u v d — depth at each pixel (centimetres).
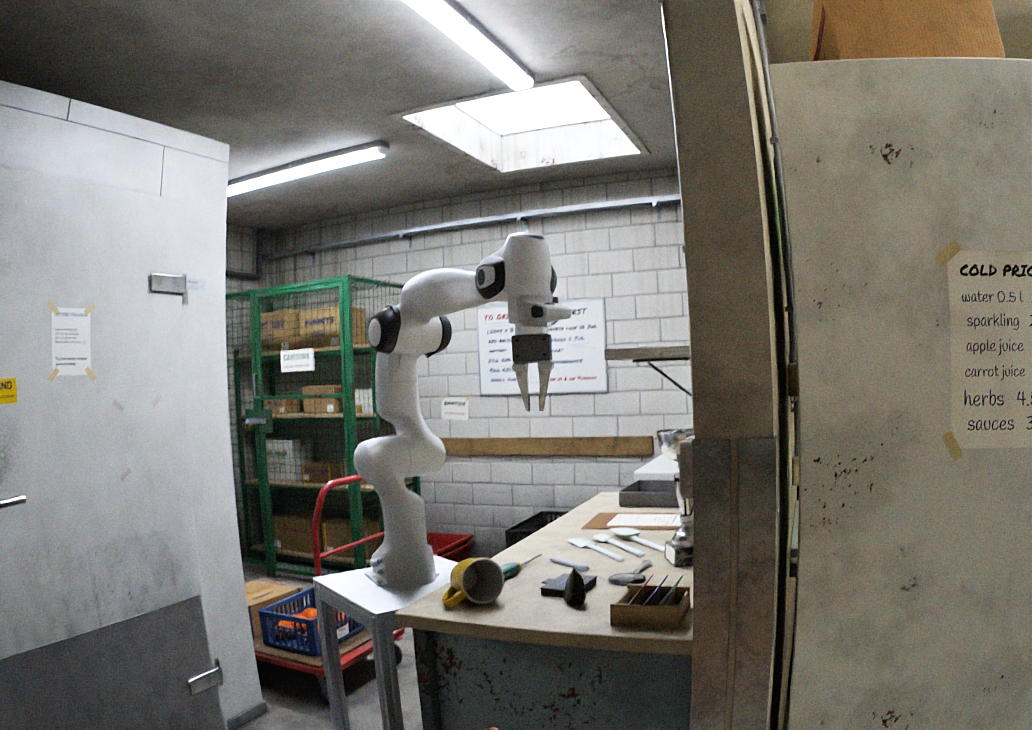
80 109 185.2
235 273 511.1
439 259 498.5
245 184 392.2
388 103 306.2
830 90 98.8
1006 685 90.2
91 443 187.2
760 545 86.2
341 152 365.1
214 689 224.9
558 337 466.8
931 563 95.7
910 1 98.3
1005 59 87.2
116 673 185.0
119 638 188.7
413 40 243.4
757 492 86.2
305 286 475.4
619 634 115.2
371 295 520.2
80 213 182.3
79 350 183.8
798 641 103.6
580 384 462.4
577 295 462.9
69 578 174.1
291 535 507.1
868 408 99.2
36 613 160.6
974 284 92.2
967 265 92.5
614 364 455.5
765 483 85.8
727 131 86.2
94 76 223.9
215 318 250.9
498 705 128.7
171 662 208.0
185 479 224.2
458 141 377.5
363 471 175.1
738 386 87.1
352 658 279.4
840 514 101.1
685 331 438.2
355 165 398.9
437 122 355.3
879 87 95.9
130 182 209.2
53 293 174.1
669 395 443.1
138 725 189.1
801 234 102.0
